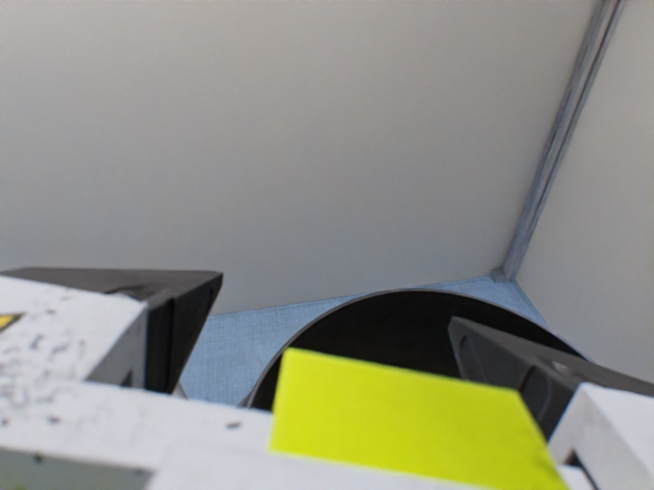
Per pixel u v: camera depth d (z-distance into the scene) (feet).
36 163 1.652
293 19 1.485
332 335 1.468
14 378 0.166
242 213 1.968
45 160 1.651
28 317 0.205
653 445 0.211
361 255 2.279
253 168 1.829
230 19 1.451
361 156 1.885
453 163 1.998
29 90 1.485
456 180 2.066
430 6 1.538
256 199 1.933
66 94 1.513
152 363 0.265
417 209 2.141
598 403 0.234
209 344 2.226
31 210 1.774
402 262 2.370
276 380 1.316
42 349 0.187
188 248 2.044
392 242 2.258
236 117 1.672
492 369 0.353
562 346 1.329
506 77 1.767
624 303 1.767
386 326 1.547
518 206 2.252
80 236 1.895
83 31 1.401
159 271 0.376
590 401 0.238
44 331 0.198
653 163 1.559
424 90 1.739
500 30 1.639
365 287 2.450
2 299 0.213
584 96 1.817
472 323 0.440
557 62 1.766
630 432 0.217
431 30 1.592
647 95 1.550
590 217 1.890
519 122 1.919
